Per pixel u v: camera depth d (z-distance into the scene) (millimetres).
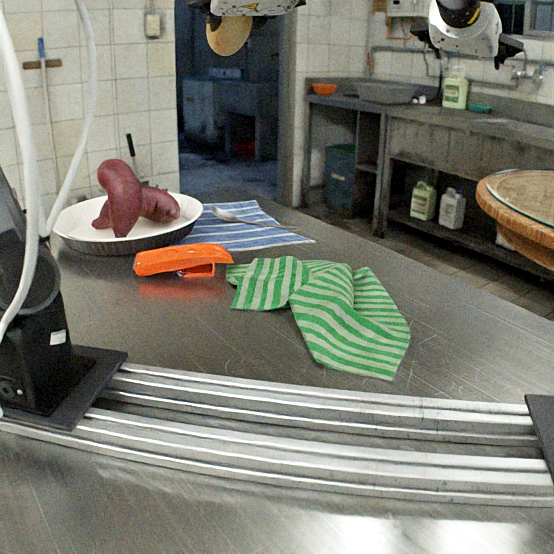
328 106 3734
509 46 659
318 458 407
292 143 3686
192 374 511
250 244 914
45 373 444
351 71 3744
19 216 390
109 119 2813
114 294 733
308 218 1058
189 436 434
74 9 2460
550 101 2725
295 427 486
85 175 2847
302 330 627
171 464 428
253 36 5593
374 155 3441
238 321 671
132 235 942
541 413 443
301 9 3291
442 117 2666
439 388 542
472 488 384
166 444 419
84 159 2810
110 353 529
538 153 2270
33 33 2383
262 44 5499
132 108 2872
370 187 3526
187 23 6553
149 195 960
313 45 3458
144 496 400
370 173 3478
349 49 3657
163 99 2966
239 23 636
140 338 627
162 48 2841
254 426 487
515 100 2851
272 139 5278
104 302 710
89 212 1033
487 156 2508
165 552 351
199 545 359
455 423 453
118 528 368
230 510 392
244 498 404
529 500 381
